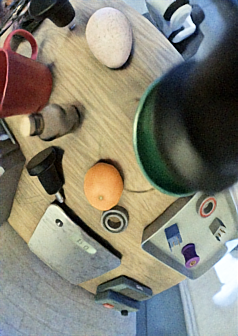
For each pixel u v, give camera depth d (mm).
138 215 230
